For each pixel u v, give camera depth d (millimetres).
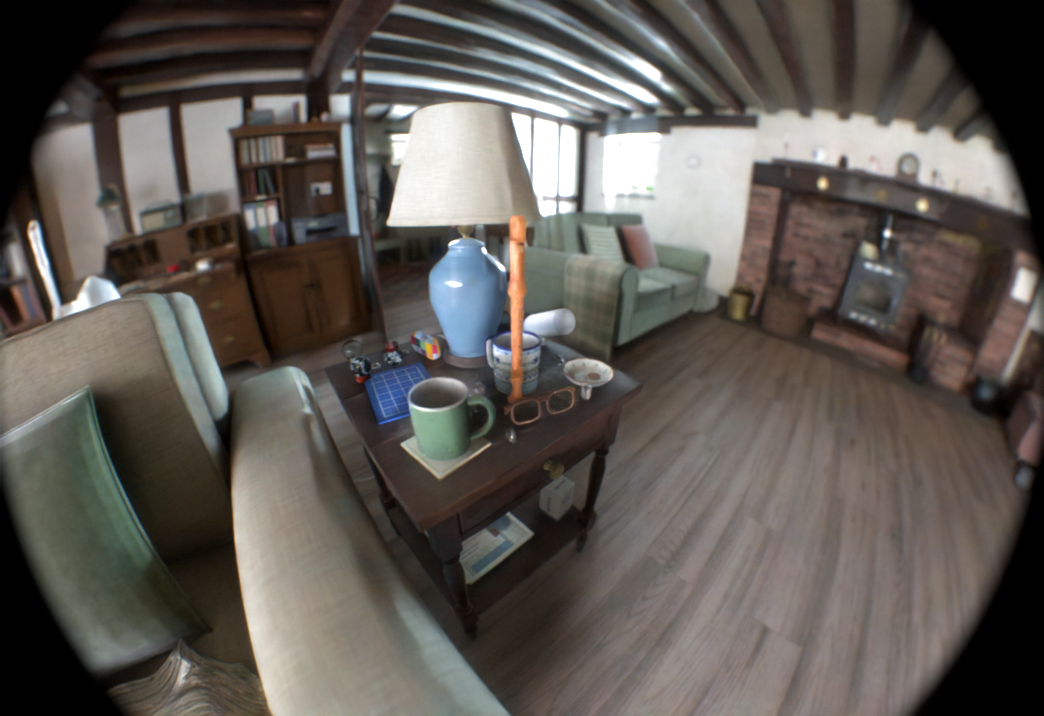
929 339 1778
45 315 949
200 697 187
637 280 1856
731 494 1100
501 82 2507
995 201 996
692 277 2524
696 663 597
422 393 473
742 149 2565
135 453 327
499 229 3160
